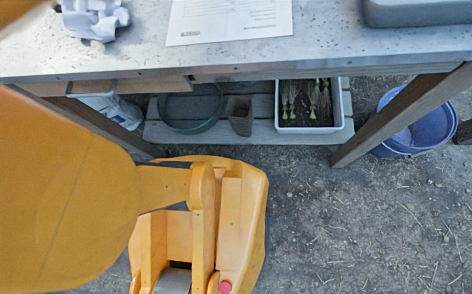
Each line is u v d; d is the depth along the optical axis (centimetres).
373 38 29.6
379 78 118.1
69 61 38.0
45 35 41.1
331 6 32.3
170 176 45.9
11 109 14.7
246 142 98.3
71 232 19.3
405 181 101.1
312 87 98.8
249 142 98.0
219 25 34.6
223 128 102.2
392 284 90.4
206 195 61.2
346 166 107.5
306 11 32.8
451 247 90.9
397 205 98.8
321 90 98.2
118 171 25.2
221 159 84.9
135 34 37.3
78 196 20.0
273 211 106.5
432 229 93.9
